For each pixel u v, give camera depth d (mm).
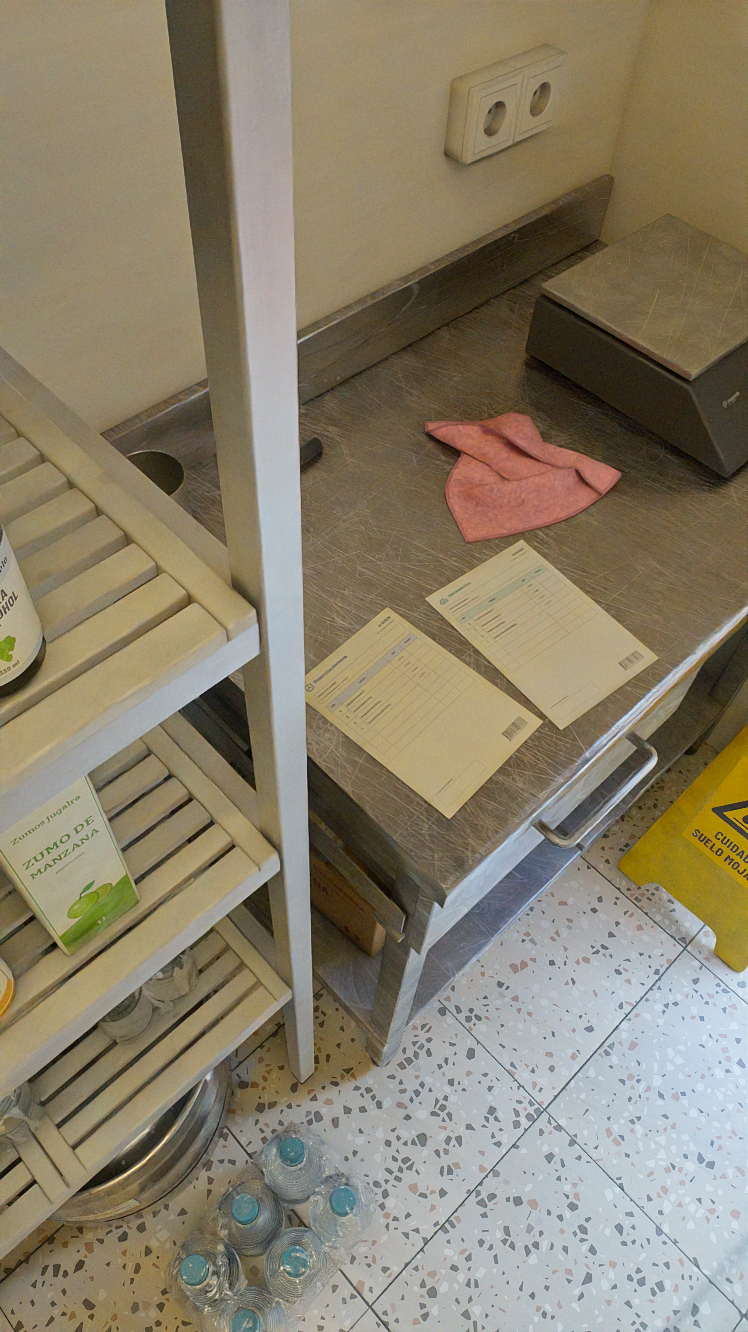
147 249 910
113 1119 999
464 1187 1468
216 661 517
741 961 1664
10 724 460
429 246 1212
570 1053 1592
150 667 484
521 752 915
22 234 808
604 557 1069
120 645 500
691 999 1654
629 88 1300
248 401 396
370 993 1442
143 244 903
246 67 294
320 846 1053
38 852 582
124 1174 1141
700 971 1684
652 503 1124
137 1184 1217
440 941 1494
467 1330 1358
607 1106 1546
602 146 1345
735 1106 1552
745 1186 1482
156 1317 1351
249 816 815
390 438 1171
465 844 856
